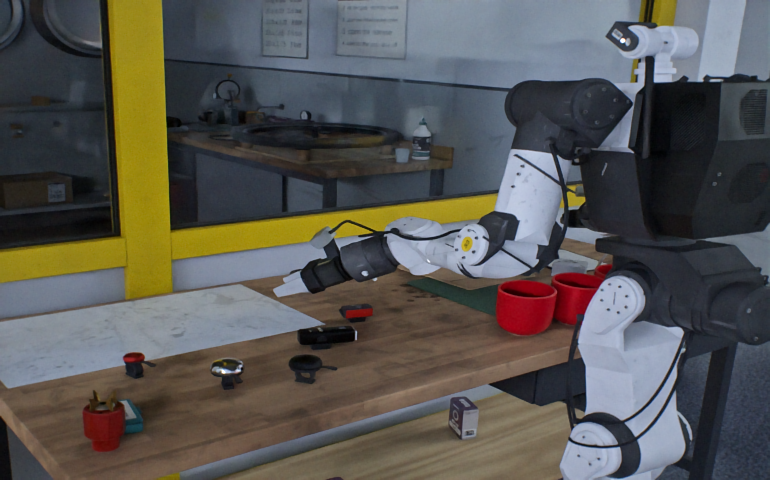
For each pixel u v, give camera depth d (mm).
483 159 3540
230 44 4978
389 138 3603
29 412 1279
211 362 1492
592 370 1546
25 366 1449
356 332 1579
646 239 1361
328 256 1568
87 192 5807
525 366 1560
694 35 1390
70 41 5513
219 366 1364
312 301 1848
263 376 1438
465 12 3478
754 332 1286
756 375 3261
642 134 1260
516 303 1623
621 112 1241
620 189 1346
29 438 1216
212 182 4420
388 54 3881
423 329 1691
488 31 3398
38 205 5314
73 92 5616
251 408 1314
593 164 1376
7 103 5398
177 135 4284
